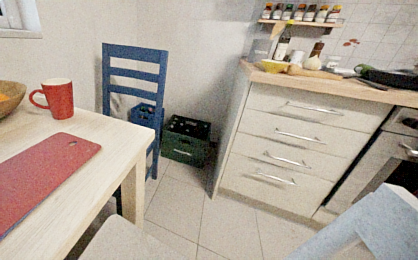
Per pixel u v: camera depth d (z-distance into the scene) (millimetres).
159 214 912
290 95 661
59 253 198
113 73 909
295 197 815
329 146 678
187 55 1319
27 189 255
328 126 653
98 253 400
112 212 898
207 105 1414
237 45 1167
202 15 1177
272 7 1015
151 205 956
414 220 148
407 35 861
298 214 844
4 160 312
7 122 430
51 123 446
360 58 957
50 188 260
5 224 208
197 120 1457
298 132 701
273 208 960
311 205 800
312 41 1006
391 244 160
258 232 876
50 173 286
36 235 207
